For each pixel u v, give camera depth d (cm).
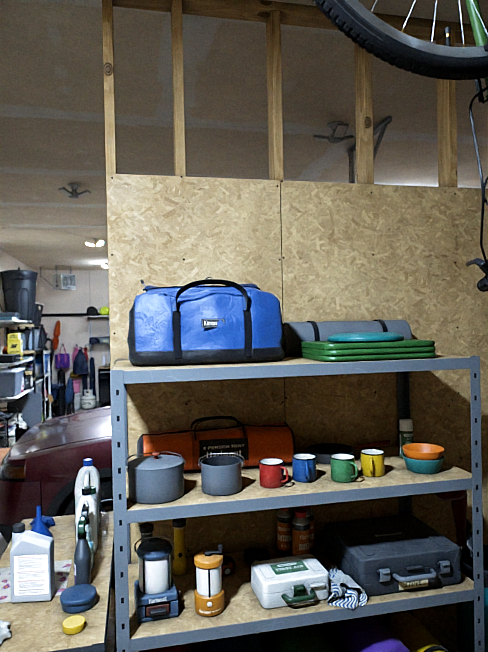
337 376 218.4
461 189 230.4
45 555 178.8
